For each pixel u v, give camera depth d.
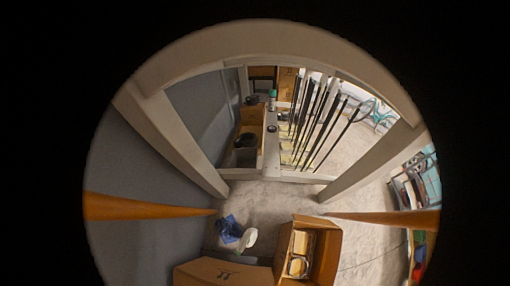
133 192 0.146
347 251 0.496
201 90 0.304
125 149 0.097
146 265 0.153
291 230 0.364
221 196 0.598
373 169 0.208
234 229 0.580
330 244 0.388
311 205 0.626
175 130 0.177
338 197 0.471
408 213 0.067
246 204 0.640
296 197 0.648
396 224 0.095
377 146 0.174
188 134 0.231
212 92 0.396
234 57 0.054
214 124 0.546
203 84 0.293
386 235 0.483
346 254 0.490
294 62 0.230
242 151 0.688
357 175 0.290
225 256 0.423
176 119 0.166
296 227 0.577
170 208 0.191
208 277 0.227
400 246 0.397
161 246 0.239
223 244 0.552
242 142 0.729
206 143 0.513
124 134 0.079
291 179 0.512
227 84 0.520
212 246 0.546
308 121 0.367
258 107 0.788
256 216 0.611
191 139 0.251
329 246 0.390
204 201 0.570
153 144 0.160
